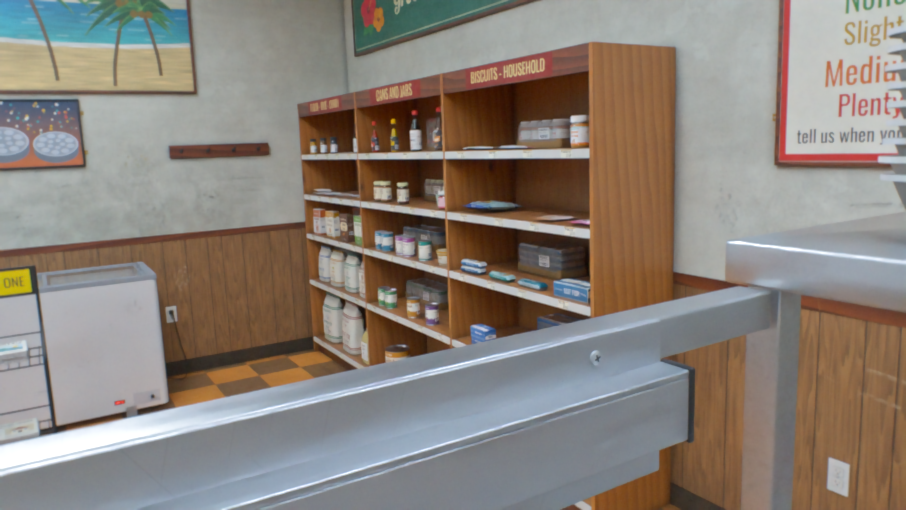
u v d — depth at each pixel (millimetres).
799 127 2262
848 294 401
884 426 2144
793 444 475
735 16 2432
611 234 2590
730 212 2540
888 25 1995
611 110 2521
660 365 379
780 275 437
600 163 2521
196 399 4424
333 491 264
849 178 2154
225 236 5010
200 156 4837
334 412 283
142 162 4663
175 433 251
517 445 311
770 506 470
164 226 4782
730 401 2631
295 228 5280
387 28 4674
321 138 4892
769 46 2335
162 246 4789
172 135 4744
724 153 2534
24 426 2901
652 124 2641
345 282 4812
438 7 4089
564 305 2728
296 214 5275
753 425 475
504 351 335
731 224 2542
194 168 4845
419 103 4415
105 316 4031
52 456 235
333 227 4869
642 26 2798
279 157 5156
